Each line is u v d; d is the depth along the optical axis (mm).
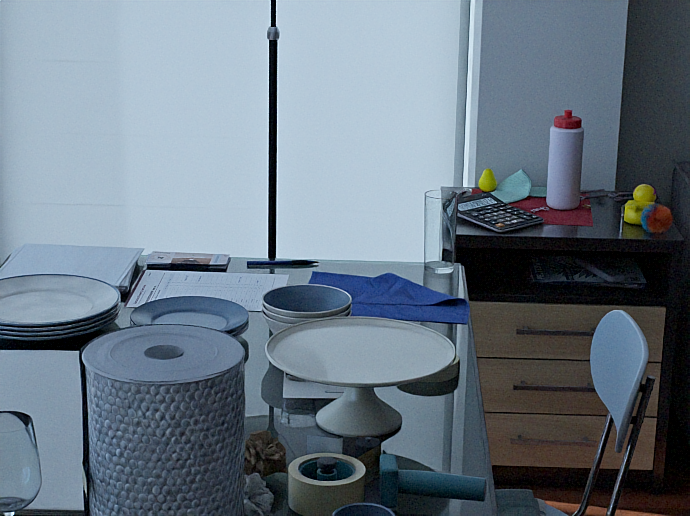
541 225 3834
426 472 2091
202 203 4830
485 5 4061
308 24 4661
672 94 4366
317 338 2395
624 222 3873
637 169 4431
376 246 4852
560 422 3887
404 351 2349
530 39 4084
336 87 4713
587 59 4094
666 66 4344
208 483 1779
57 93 4744
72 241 4877
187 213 4839
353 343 2377
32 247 3111
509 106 4137
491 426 3895
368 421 2322
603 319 2763
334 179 4795
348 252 4860
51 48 4706
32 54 4713
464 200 3922
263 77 4711
